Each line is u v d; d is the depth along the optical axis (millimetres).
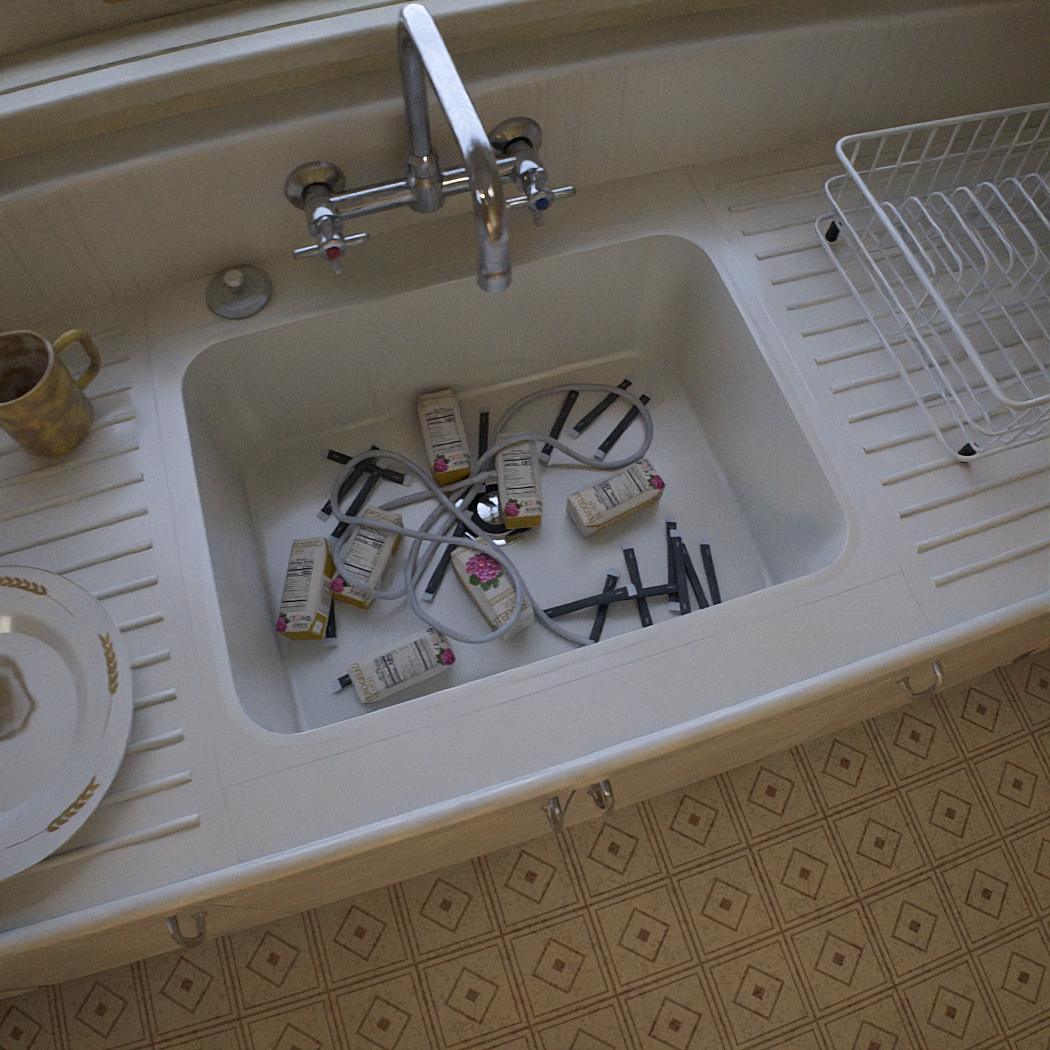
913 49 889
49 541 742
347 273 874
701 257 910
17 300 809
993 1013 1396
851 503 779
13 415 702
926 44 888
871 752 1585
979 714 1619
